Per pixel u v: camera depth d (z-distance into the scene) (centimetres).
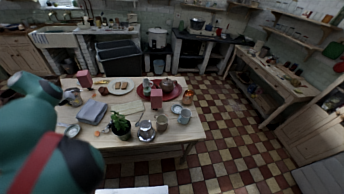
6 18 173.9
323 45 135.2
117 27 193.4
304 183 119.7
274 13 180.9
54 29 195.6
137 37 199.6
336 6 118.3
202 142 159.2
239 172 134.7
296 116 147.3
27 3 168.1
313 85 149.6
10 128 14.9
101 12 195.1
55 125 23.9
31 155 15.4
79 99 88.8
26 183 13.5
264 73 170.3
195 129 83.6
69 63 232.7
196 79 265.4
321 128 120.4
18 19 179.5
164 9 218.8
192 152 147.8
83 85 89.7
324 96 118.1
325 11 128.8
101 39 236.6
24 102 20.7
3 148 14.1
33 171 14.6
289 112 183.4
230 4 224.8
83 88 99.2
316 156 124.2
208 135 167.9
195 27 218.2
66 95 54.0
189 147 97.4
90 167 18.4
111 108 86.7
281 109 147.2
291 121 154.2
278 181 129.6
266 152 156.5
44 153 16.5
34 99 23.5
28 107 19.6
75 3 189.8
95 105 80.4
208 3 214.9
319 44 137.7
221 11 234.9
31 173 14.3
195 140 79.9
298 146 144.7
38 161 15.5
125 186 113.1
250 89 216.0
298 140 144.5
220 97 230.9
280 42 191.6
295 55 170.1
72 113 80.0
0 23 176.3
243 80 231.9
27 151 16.1
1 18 171.9
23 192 13.0
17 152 15.2
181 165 135.0
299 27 160.3
